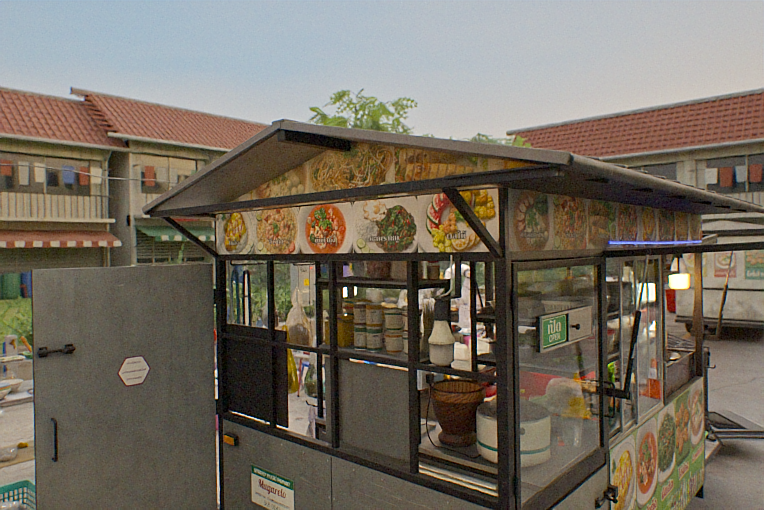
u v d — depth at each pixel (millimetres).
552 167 1288
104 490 2406
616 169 1451
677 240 3197
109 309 2427
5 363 4449
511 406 1738
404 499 1999
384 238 2040
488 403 2262
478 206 1776
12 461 4221
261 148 2079
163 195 2446
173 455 2625
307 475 2347
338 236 2198
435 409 2382
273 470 2499
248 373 2661
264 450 2541
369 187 1667
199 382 2721
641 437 2677
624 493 2492
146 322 2540
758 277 9868
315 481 2314
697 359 3643
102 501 2400
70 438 2313
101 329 2403
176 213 2418
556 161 1261
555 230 1986
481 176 1413
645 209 2760
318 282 2784
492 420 2138
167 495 2603
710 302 10366
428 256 1910
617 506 2424
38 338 2233
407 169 1964
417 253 1941
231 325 2748
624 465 2495
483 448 2174
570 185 1707
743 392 6798
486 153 1379
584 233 2182
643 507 2690
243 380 2689
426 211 1912
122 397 2462
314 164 2284
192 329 2697
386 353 2540
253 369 2634
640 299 2238
